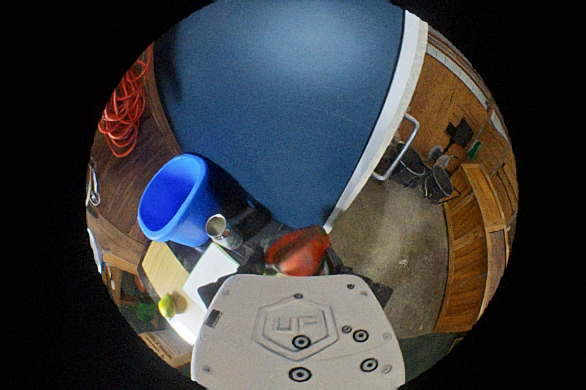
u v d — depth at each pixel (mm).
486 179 571
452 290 599
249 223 382
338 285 70
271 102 116
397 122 81
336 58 60
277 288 67
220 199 419
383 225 1351
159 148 257
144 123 152
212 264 294
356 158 130
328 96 92
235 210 402
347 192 177
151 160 241
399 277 998
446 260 1020
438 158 1505
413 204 1561
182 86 116
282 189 244
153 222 214
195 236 271
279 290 65
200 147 264
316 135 130
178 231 208
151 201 230
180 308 179
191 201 213
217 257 308
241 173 268
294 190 229
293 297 60
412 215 1450
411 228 1337
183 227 219
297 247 136
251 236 360
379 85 65
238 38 52
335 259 120
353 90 78
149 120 166
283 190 245
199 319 182
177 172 312
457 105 795
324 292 64
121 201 135
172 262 261
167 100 156
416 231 1312
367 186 1664
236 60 78
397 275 1013
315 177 181
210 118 168
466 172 1000
